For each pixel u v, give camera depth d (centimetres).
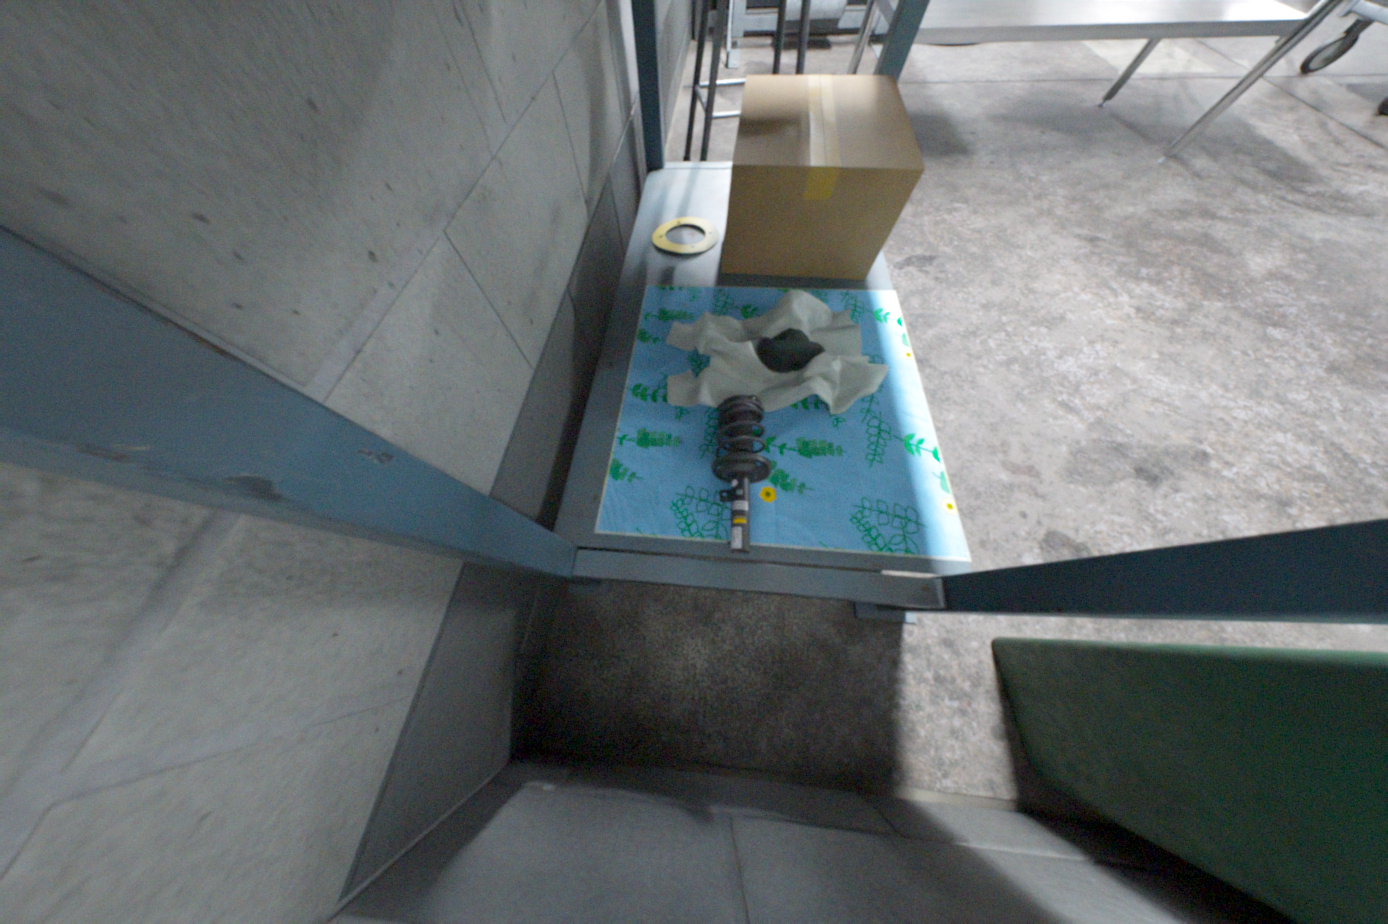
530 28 40.3
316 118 20.0
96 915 14.4
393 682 28.3
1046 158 126.6
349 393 23.0
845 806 45.3
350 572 24.0
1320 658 26.9
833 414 56.8
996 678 55.2
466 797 40.5
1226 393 77.9
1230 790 31.0
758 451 51.1
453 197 31.1
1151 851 41.4
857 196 58.0
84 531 13.4
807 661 57.1
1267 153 122.8
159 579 15.4
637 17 71.4
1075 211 111.2
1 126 11.3
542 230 46.7
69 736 13.6
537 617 54.6
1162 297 92.3
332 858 24.4
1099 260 100.0
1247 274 95.2
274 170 18.3
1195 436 73.3
